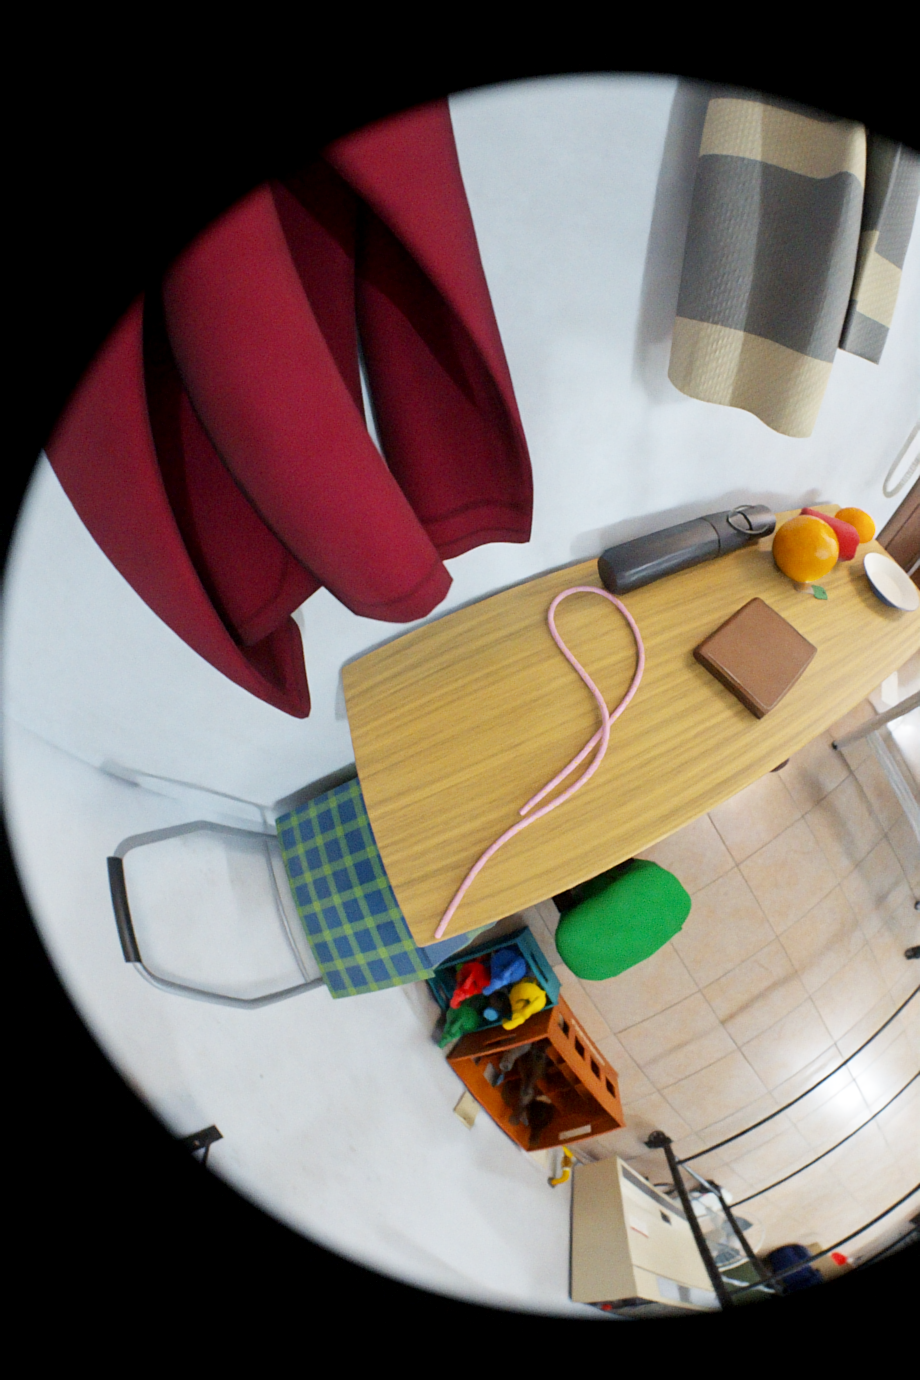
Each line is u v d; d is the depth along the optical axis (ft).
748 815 3.603
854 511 1.333
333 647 0.961
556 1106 1.795
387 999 1.654
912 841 3.479
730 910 3.163
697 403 0.845
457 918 0.740
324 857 1.312
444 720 0.959
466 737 0.944
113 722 0.348
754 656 1.050
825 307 0.290
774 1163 1.395
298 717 0.619
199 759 0.812
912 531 2.929
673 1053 2.433
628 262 0.380
